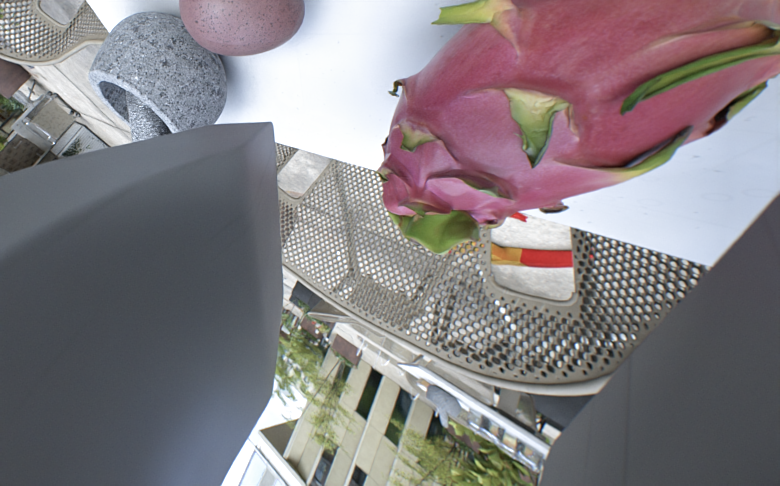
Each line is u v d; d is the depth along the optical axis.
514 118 0.085
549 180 0.088
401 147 0.115
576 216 0.177
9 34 0.711
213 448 0.051
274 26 0.143
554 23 0.082
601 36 0.075
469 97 0.094
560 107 0.077
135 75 0.204
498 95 0.088
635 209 0.152
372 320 0.621
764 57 0.065
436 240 0.115
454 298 1.960
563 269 1.219
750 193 0.119
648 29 0.070
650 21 0.070
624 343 0.355
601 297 0.389
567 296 1.354
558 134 0.081
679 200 0.136
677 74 0.068
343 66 0.187
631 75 0.072
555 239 1.108
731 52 0.063
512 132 0.086
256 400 0.060
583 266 0.419
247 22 0.142
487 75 0.091
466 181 0.096
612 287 0.384
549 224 1.065
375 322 0.617
